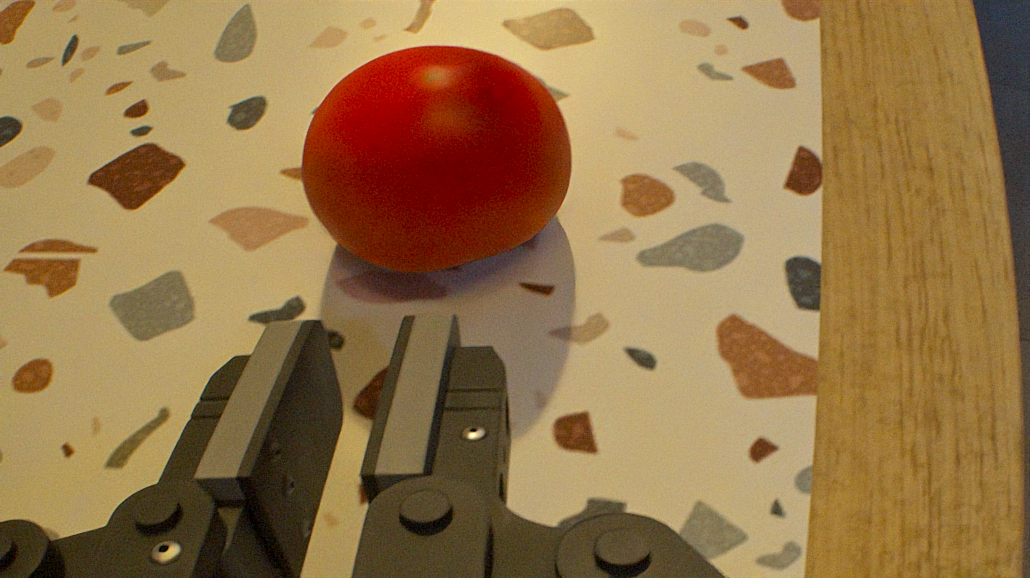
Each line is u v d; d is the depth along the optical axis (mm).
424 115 140
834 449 188
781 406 188
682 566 78
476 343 184
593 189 195
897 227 202
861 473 188
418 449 90
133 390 175
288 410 99
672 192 197
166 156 188
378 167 144
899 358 195
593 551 79
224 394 103
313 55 198
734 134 202
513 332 186
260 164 189
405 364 101
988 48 1344
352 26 201
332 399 119
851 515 186
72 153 186
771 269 195
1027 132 1304
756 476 184
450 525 81
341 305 183
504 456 107
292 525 101
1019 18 1377
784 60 210
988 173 210
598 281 190
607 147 198
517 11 206
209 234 184
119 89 191
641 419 184
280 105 193
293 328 107
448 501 81
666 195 197
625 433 183
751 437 186
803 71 210
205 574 78
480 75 144
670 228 195
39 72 190
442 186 147
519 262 189
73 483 170
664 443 184
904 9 222
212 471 87
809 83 209
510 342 185
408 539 79
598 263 191
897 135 209
